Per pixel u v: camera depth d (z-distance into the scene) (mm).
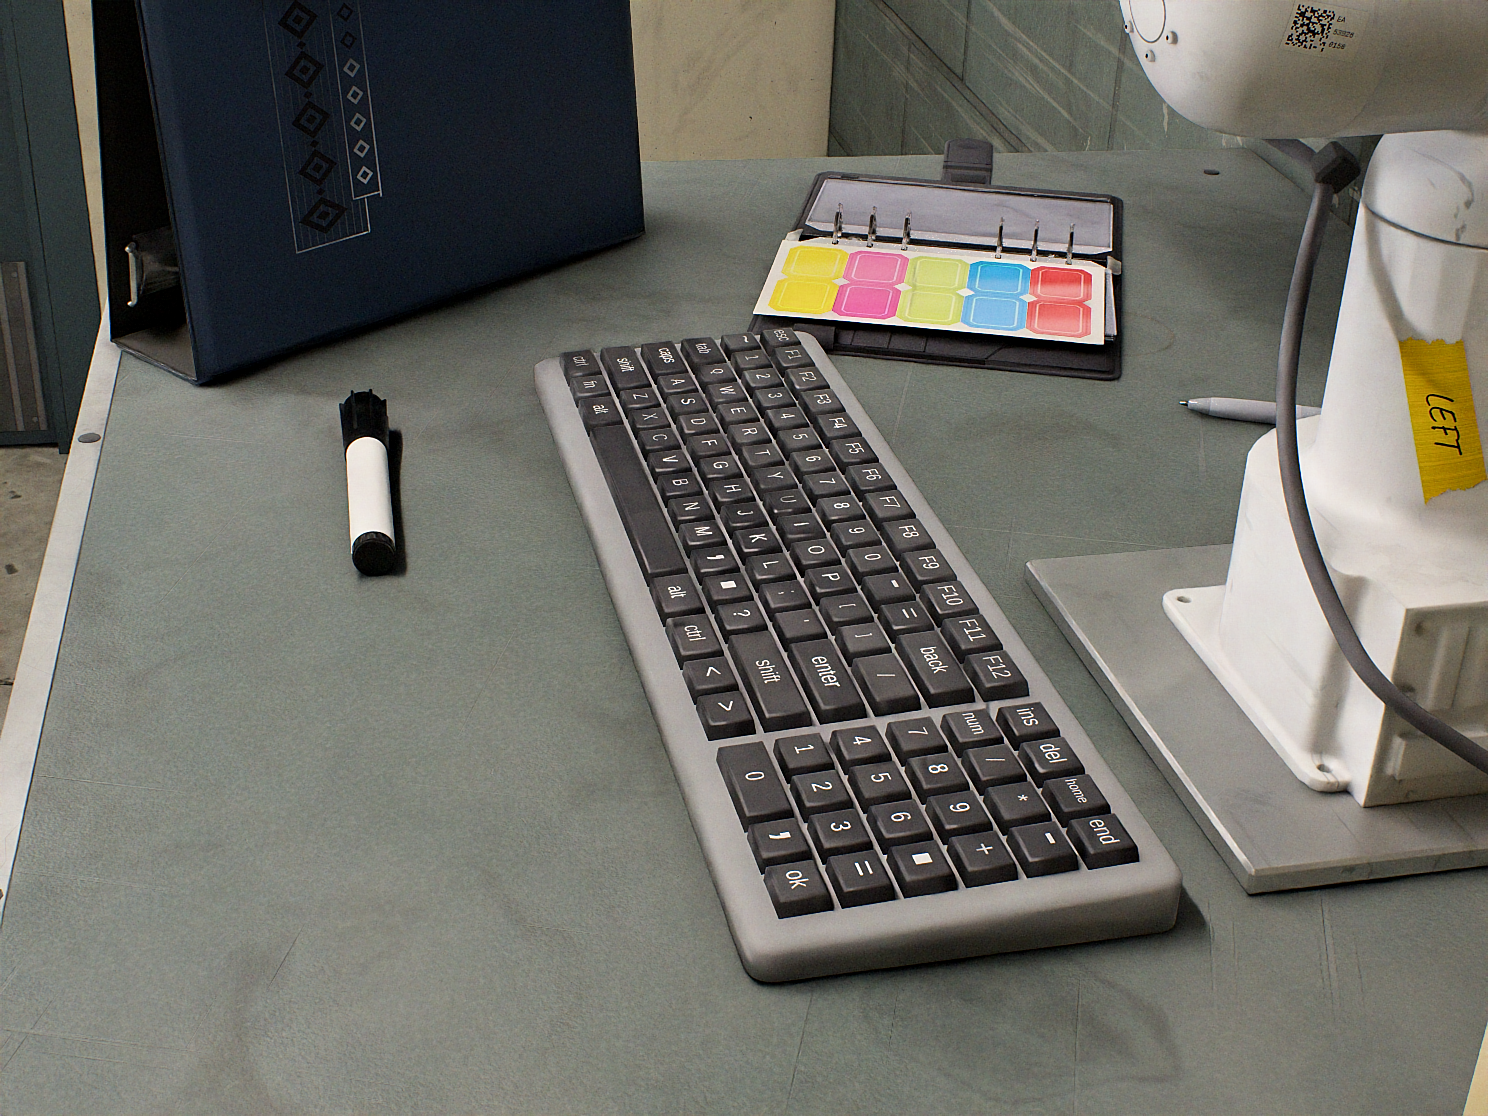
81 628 757
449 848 647
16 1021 571
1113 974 604
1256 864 637
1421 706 650
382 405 904
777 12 2452
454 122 1017
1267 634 699
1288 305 655
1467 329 639
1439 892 644
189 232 919
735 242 1148
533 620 774
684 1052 569
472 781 680
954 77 1993
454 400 947
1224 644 735
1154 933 622
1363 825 657
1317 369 1014
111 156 940
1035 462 910
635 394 909
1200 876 647
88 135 2376
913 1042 575
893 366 1000
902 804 638
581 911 622
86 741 693
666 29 2437
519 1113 546
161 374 962
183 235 919
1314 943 620
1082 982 600
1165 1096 560
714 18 2441
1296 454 650
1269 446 730
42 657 737
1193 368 1010
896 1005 589
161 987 585
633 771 688
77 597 777
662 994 590
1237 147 1361
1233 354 1028
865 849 624
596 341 1015
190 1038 567
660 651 731
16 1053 559
